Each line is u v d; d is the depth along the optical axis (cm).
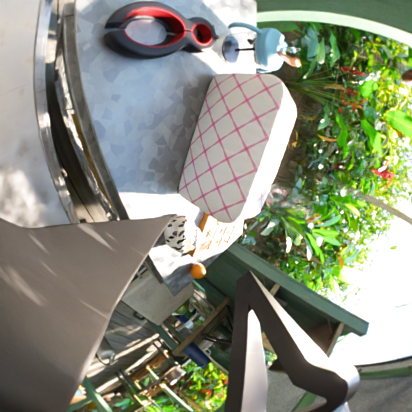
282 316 6.1
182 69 22.9
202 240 38.2
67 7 7.3
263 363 5.8
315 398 89.5
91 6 8.2
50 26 28.8
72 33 10.9
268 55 21.6
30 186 18.8
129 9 10.6
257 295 7.4
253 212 30.6
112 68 15.6
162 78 21.4
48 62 41.2
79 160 72.9
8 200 15.7
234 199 26.3
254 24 27.3
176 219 36.0
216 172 27.3
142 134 23.7
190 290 109.8
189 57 22.5
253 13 25.1
